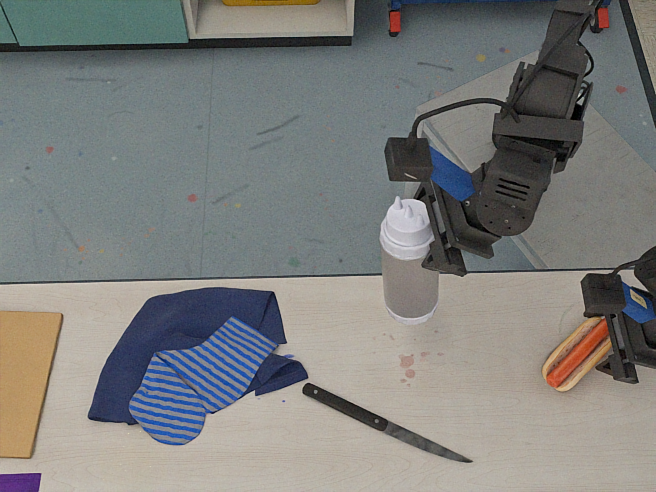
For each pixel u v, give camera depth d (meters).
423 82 2.267
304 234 2.019
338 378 1.089
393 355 1.106
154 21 2.126
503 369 1.096
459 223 0.880
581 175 1.493
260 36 2.210
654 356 1.031
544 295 1.152
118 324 1.127
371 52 2.322
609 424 1.059
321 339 1.117
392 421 1.060
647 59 2.314
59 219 2.037
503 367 1.098
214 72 2.282
